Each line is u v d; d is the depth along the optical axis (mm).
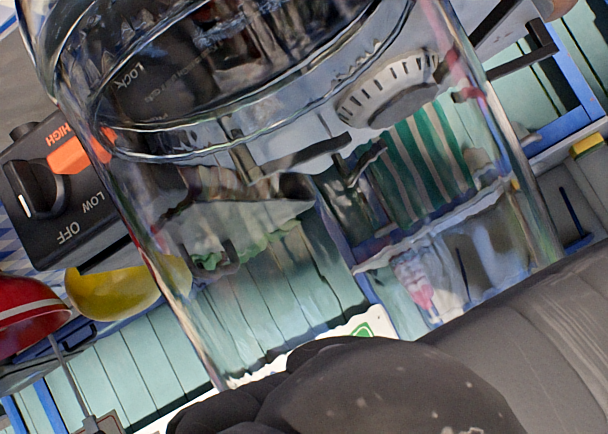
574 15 2238
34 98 497
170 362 2810
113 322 2409
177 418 97
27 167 484
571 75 1726
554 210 2211
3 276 769
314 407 52
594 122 1704
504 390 55
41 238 499
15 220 506
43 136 495
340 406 51
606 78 2214
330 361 56
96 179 482
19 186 472
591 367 58
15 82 468
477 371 55
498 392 55
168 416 2716
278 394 56
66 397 2976
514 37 619
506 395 55
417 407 50
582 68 2235
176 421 97
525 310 60
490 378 55
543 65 2273
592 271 64
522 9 557
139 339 2843
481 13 517
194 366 2761
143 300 831
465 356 56
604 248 67
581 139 1797
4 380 2398
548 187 2214
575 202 2189
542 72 2275
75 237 490
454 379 53
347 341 107
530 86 2289
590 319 60
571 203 2193
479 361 56
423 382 52
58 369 2984
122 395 2881
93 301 811
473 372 55
